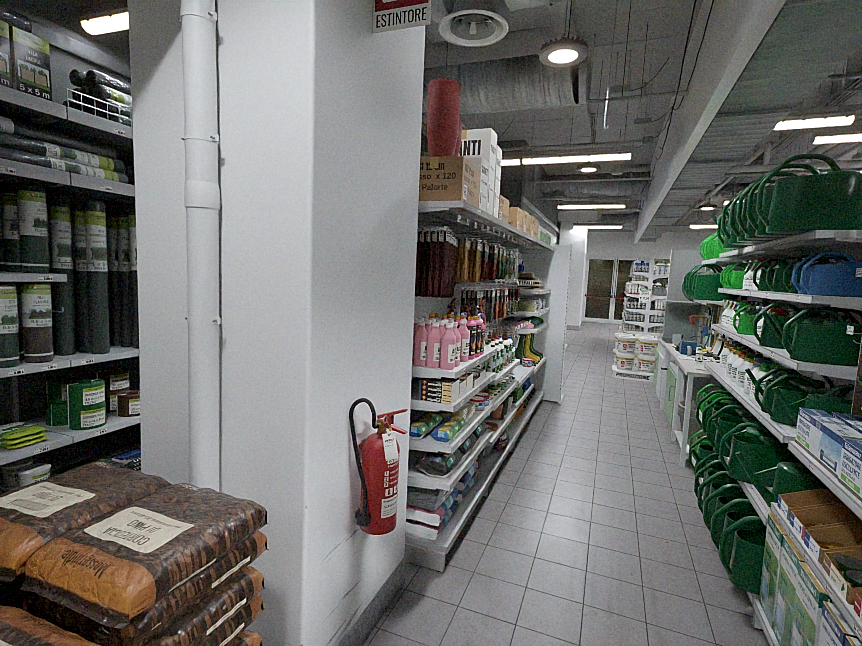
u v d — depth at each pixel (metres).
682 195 7.879
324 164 1.604
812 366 2.242
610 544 3.080
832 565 1.754
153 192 1.801
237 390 1.733
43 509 1.349
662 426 5.618
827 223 2.202
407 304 2.345
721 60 3.265
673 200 8.386
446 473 2.688
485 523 3.257
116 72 3.661
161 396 1.878
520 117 8.053
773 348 2.729
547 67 4.855
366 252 1.919
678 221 16.555
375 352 2.063
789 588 2.039
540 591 2.594
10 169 2.548
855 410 1.614
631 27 5.090
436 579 2.650
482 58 5.919
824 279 2.242
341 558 1.930
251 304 1.677
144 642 1.141
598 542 3.095
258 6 1.560
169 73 1.722
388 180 2.050
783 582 2.105
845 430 1.930
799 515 2.131
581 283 15.146
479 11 3.130
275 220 1.609
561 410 6.085
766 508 2.470
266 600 1.764
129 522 1.305
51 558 1.182
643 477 4.143
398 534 2.473
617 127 8.383
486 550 2.944
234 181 1.658
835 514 2.087
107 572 1.119
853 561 1.743
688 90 4.964
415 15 1.760
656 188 8.308
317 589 1.780
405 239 2.262
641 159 10.543
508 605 2.472
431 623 2.324
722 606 2.559
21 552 1.220
